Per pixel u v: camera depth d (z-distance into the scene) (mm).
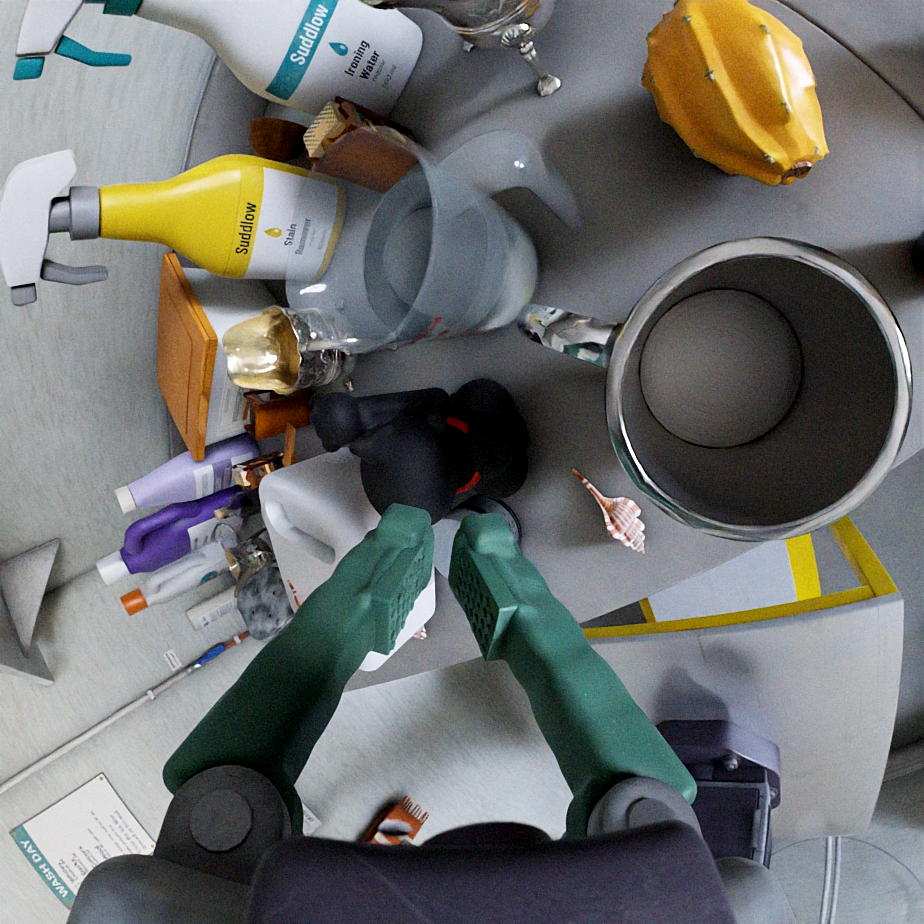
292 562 306
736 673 346
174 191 163
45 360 310
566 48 131
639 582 234
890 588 234
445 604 372
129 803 485
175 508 491
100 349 368
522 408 241
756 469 124
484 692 1168
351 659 77
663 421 189
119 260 302
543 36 132
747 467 131
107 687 594
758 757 319
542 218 186
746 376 155
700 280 93
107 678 604
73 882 292
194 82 201
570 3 113
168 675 696
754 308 141
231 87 222
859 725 258
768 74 60
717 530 88
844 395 84
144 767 551
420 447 172
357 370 322
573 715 62
